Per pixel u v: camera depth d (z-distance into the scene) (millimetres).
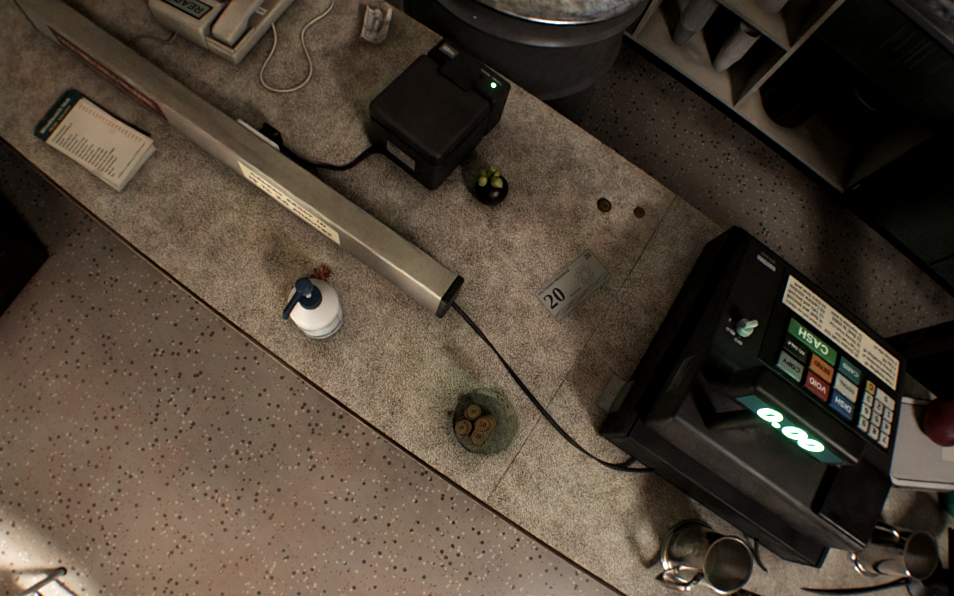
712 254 988
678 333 910
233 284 933
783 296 898
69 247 1813
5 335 1712
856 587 956
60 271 1790
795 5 1881
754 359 827
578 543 912
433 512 1788
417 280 871
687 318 918
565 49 1371
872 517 766
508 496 915
